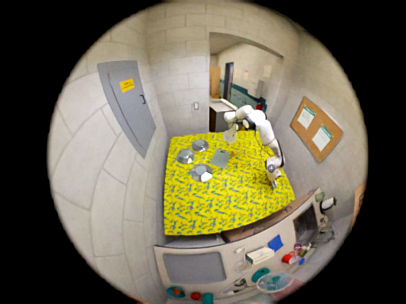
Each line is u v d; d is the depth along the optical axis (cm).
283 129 123.2
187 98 93.2
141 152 57.8
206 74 72.7
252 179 81.1
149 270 17.1
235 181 80.6
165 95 83.8
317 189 53.1
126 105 36.3
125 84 29.2
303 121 76.1
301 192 87.8
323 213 30.2
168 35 26.1
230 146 107.8
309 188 72.8
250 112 59.6
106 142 24.8
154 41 27.2
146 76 51.4
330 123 32.1
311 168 72.5
